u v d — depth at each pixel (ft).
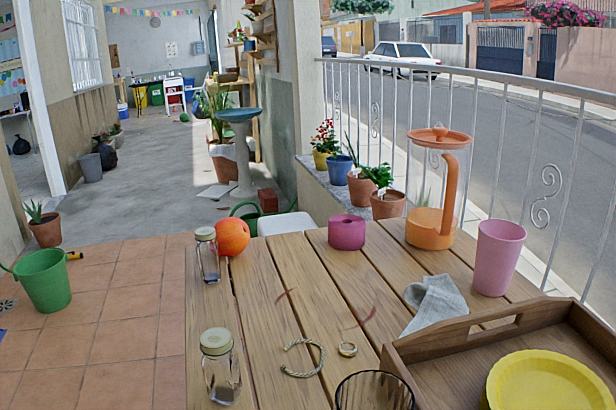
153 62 32.235
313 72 7.006
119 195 11.254
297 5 6.408
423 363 1.422
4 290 6.814
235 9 14.083
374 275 2.074
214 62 27.802
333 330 1.708
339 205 5.882
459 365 1.381
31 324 5.805
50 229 8.141
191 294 2.056
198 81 33.630
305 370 1.506
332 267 2.186
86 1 14.758
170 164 13.859
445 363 1.403
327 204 6.492
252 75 11.655
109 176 13.284
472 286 1.881
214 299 2.000
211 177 11.977
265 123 11.351
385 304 1.837
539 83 2.143
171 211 9.715
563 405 1.024
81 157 12.812
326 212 6.617
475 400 1.216
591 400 1.001
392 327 1.681
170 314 5.898
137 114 28.618
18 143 19.481
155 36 31.251
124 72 32.180
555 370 1.156
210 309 1.925
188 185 11.466
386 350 1.363
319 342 1.646
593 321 1.312
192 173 12.556
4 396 4.371
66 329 5.666
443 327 1.362
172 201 10.360
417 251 2.259
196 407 1.373
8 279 7.197
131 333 5.527
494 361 1.365
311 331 1.716
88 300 6.372
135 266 7.331
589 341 1.333
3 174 7.815
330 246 2.408
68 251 8.149
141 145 17.542
